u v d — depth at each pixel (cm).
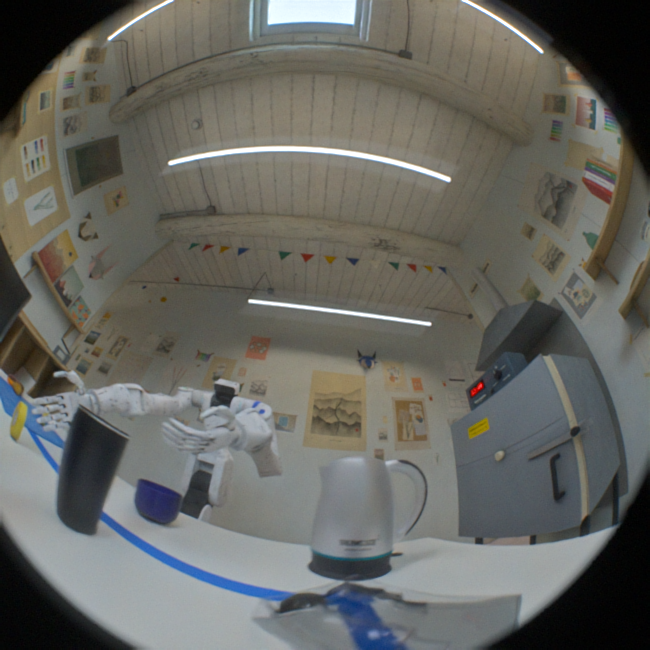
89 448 12.2
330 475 33.5
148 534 16.0
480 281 123.3
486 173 106.5
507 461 40.0
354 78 73.1
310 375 223.1
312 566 20.6
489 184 113.6
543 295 78.3
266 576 15.9
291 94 88.6
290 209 181.8
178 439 29.7
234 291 307.7
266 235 187.7
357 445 172.2
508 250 110.5
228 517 117.1
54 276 70.4
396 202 158.9
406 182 139.9
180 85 60.2
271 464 62.4
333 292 284.2
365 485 29.0
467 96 51.4
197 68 51.9
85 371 181.1
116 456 15.4
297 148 101.9
